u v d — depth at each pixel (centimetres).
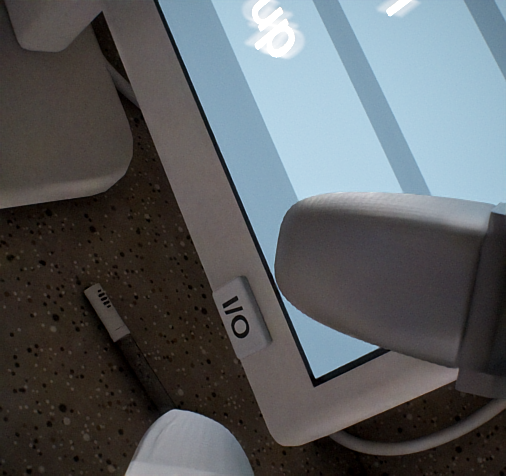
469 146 22.5
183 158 29.0
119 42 30.6
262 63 26.6
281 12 26.0
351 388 25.4
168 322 39.9
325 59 25.1
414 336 13.5
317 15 25.2
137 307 39.2
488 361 13.3
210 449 11.3
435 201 14.0
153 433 11.4
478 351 13.3
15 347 34.4
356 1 24.3
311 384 26.4
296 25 25.7
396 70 23.7
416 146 23.5
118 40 30.6
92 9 37.9
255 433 40.3
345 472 42.8
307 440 27.3
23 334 34.9
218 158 28.0
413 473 41.6
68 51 41.1
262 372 27.5
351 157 24.8
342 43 24.7
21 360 34.3
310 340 26.2
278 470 40.2
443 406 40.3
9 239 36.4
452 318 13.1
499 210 13.2
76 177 38.2
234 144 27.5
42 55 40.0
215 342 41.2
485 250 13.0
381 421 42.5
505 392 13.3
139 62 30.0
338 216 14.0
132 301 39.1
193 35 28.3
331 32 24.9
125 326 37.3
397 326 13.5
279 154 26.4
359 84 24.5
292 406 26.9
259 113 26.8
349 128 24.8
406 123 23.6
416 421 41.3
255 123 26.9
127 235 40.6
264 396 27.6
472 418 38.2
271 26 26.2
